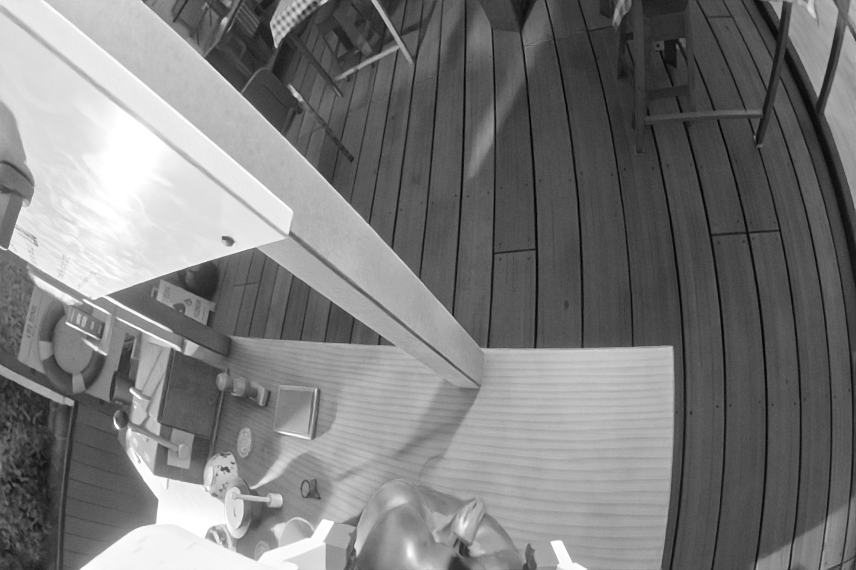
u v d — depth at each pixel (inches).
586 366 14.19
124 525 87.68
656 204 38.95
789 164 22.15
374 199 75.87
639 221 40.36
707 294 31.22
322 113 102.03
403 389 20.12
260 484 25.04
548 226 49.90
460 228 60.21
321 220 8.06
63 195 6.53
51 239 10.65
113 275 12.90
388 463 19.23
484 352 17.75
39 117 3.87
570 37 55.39
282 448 24.69
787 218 22.32
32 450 191.75
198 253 7.92
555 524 12.92
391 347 21.53
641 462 11.26
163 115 4.23
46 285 32.39
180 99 5.15
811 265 18.22
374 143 81.81
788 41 19.49
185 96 5.23
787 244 22.10
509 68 63.13
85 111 3.77
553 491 13.48
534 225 51.50
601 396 13.34
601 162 46.32
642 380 12.23
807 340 17.67
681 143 37.37
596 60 50.80
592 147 47.89
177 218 6.43
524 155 55.88
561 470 13.55
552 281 47.30
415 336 11.67
